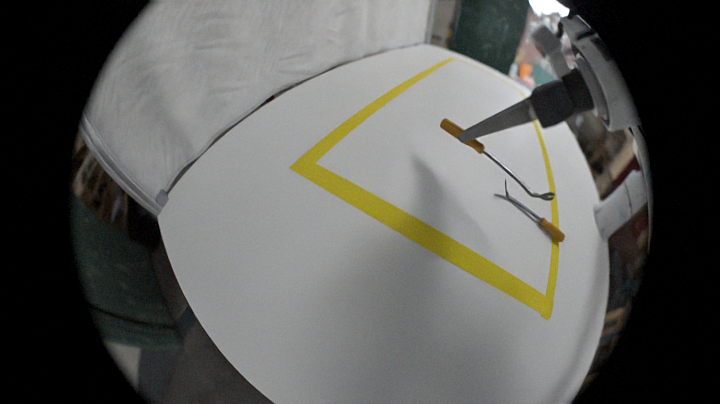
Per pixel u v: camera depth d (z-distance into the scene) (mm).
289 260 212
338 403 119
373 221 241
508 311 166
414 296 191
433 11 714
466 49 2455
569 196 268
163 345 392
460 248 219
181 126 238
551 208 249
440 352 152
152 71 96
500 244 219
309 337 165
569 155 377
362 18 457
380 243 225
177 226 227
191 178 287
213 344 676
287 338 162
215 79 257
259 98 405
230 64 262
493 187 272
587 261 170
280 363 144
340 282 200
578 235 209
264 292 189
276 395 116
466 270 203
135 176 165
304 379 135
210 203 254
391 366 147
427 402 114
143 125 149
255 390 556
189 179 285
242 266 204
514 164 308
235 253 213
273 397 113
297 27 330
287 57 390
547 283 174
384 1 452
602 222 188
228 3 128
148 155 192
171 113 198
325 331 170
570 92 57
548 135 420
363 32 524
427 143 322
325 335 168
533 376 89
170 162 263
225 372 580
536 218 231
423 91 447
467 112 402
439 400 113
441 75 552
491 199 259
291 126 350
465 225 236
